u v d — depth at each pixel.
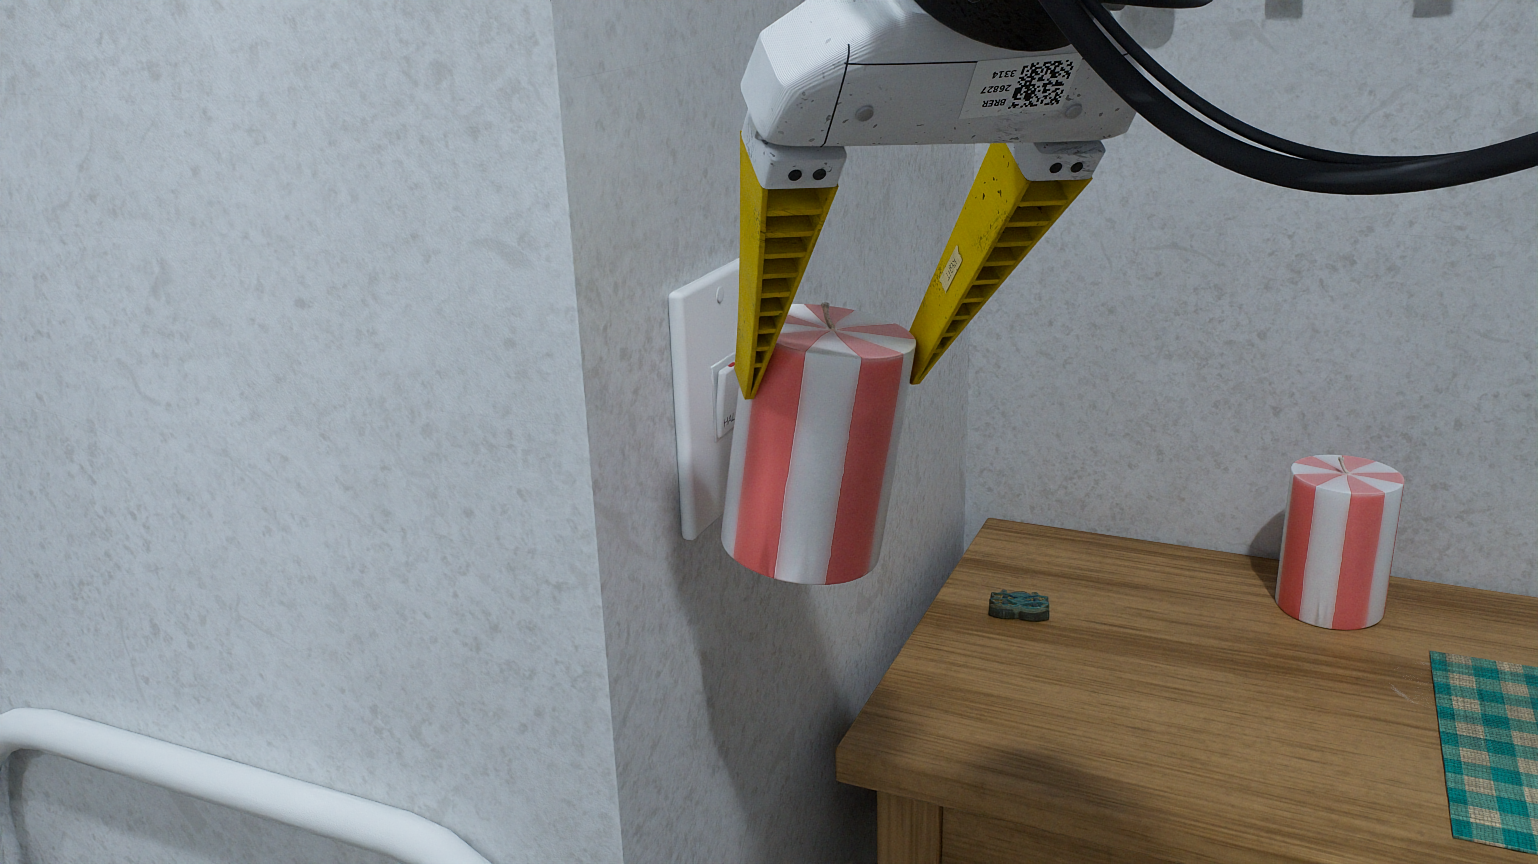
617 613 0.536
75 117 0.554
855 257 0.752
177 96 0.526
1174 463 0.982
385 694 0.596
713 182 0.571
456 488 0.535
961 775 0.729
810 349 0.497
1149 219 0.929
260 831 0.671
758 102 0.390
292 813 0.620
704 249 0.571
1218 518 0.982
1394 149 0.850
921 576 0.967
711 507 0.591
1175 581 0.939
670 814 0.607
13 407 0.638
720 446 0.593
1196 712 0.780
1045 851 0.746
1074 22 0.318
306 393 0.552
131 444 0.610
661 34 0.514
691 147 0.549
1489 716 0.764
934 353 0.525
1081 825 0.705
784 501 0.517
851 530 0.525
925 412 0.925
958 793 0.731
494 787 0.586
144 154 0.544
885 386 0.505
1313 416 0.928
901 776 0.744
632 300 0.517
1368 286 0.885
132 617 0.655
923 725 0.776
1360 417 0.915
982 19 0.358
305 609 0.599
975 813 0.731
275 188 0.521
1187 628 0.875
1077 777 0.724
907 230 0.837
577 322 0.482
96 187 0.563
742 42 0.582
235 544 0.604
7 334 0.621
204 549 0.614
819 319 0.536
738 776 0.680
